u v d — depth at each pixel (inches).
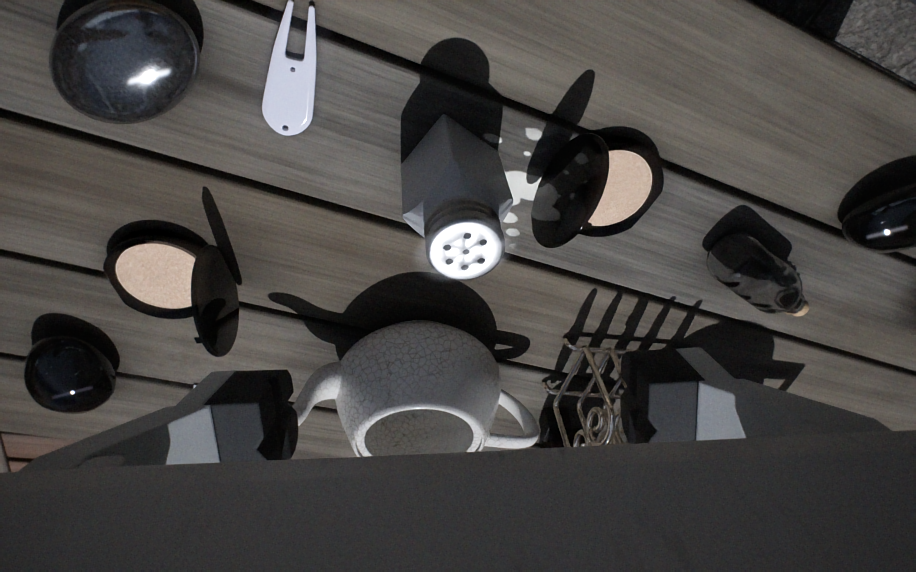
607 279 17.12
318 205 14.53
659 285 17.50
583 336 18.66
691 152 14.52
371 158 13.75
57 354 15.56
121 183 13.50
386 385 15.16
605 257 16.54
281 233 14.89
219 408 3.75
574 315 17.98
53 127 12.64
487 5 11.74
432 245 10.84
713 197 15.52
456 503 2.04
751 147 14.60
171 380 18.10
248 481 2.24
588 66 12.79
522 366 19.51
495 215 11.26
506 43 12.28
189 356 17.46
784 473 2.09
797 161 15.02
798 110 14.03
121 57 10.57
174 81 11.14
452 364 15.55
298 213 14.54
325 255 15.49
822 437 2.36
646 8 12.08
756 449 2.27
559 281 16.97
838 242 17.08
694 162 14.73
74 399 16.07
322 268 15.77
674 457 2.24
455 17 11.83
